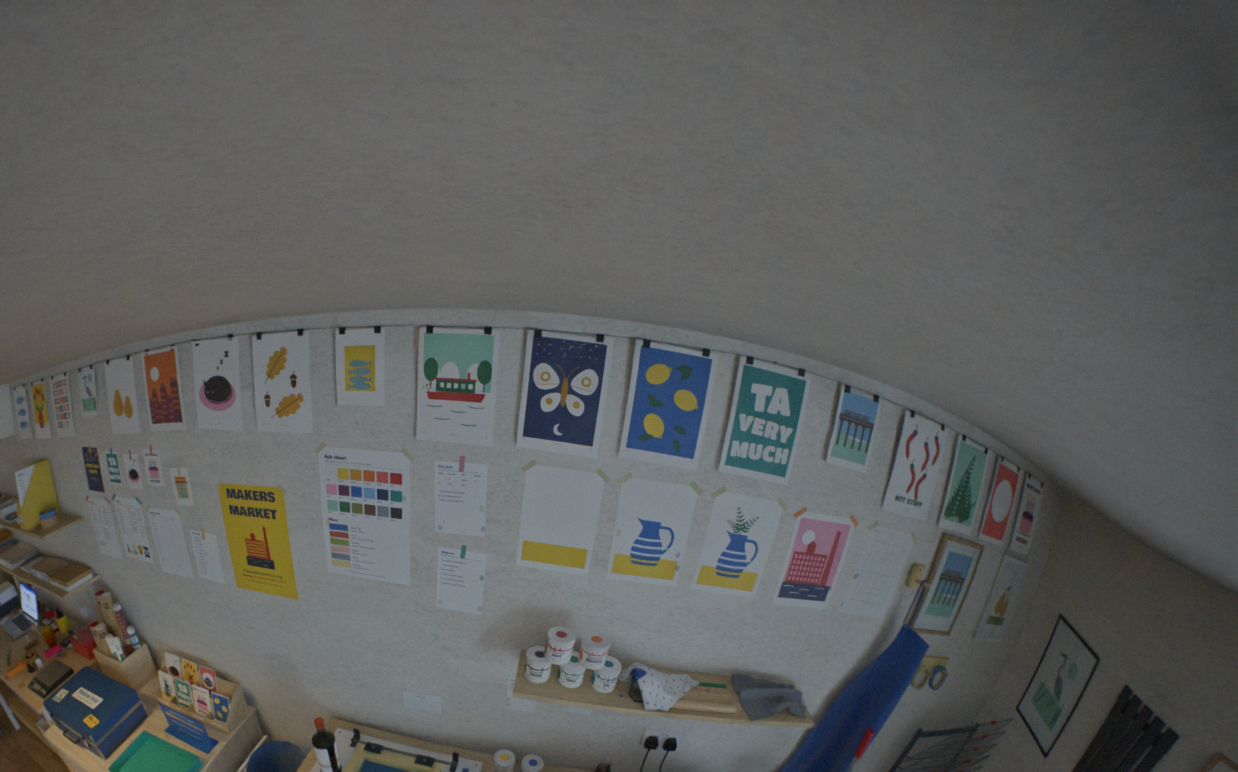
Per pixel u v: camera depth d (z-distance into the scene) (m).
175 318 0.820
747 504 1.034
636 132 0.144
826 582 1.055
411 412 1.139
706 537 1.098
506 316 0.986
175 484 1.425
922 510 0.872
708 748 1.393
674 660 1.274
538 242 0.379
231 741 1.664
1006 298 0.089
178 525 1.503
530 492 1.160
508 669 1.421
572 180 0.219
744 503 1.035
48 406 1.446
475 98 0.131
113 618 1.749
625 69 0.093
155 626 1.818
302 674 1.666
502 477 1.161
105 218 0.187
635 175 0.195
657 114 0.122
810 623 1.117
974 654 0.965
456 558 1.291
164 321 0.835
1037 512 0.657
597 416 1.027
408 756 1.499
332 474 1.266
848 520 0.969
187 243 0.307
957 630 0.964
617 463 1.077
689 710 1.116
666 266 0.395
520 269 0.516
